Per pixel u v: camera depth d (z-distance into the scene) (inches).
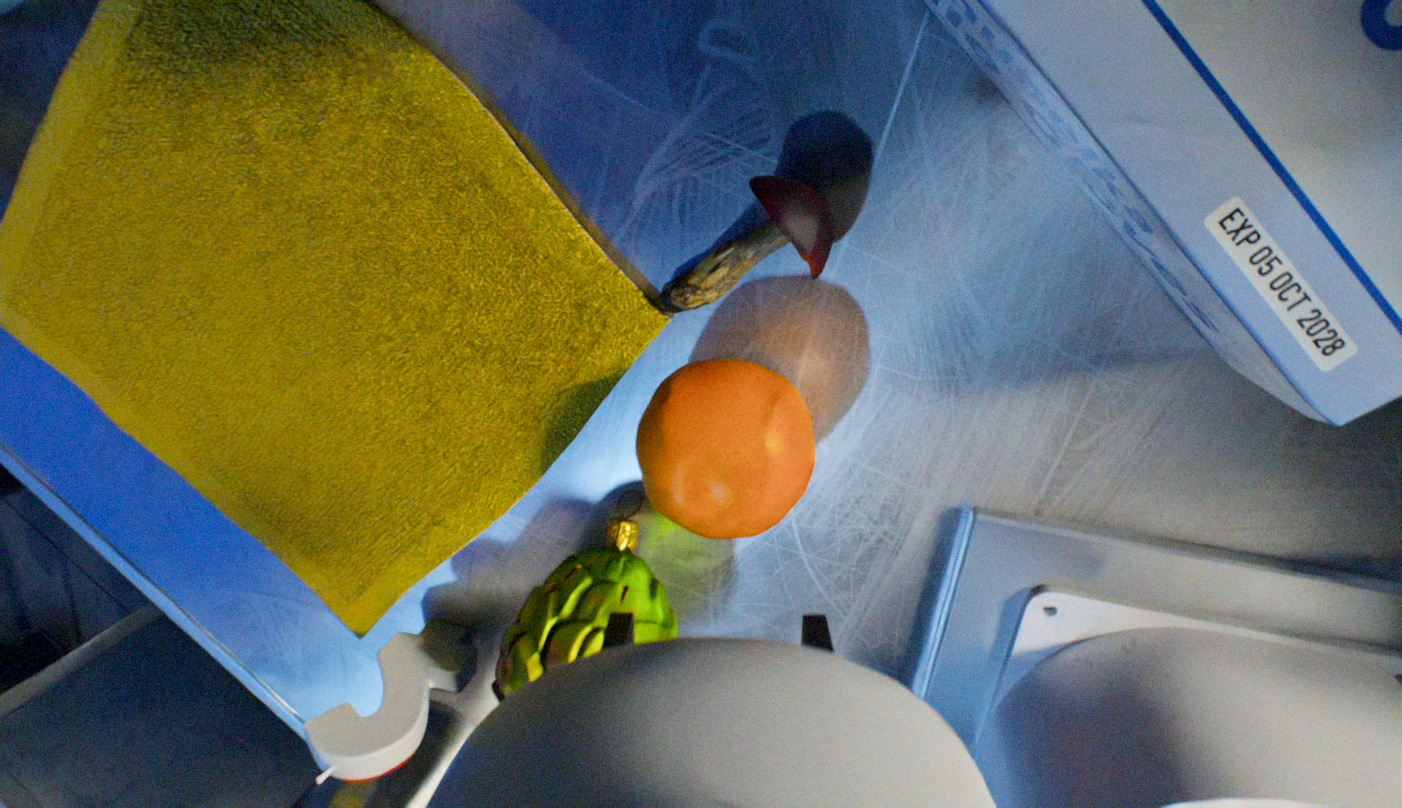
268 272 10.83
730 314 9.79
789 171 8.99
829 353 9.71
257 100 9.88
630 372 10.39
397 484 11.71
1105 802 7.73
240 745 33.46
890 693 3.57
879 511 10.40
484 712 13.50
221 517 13.06
